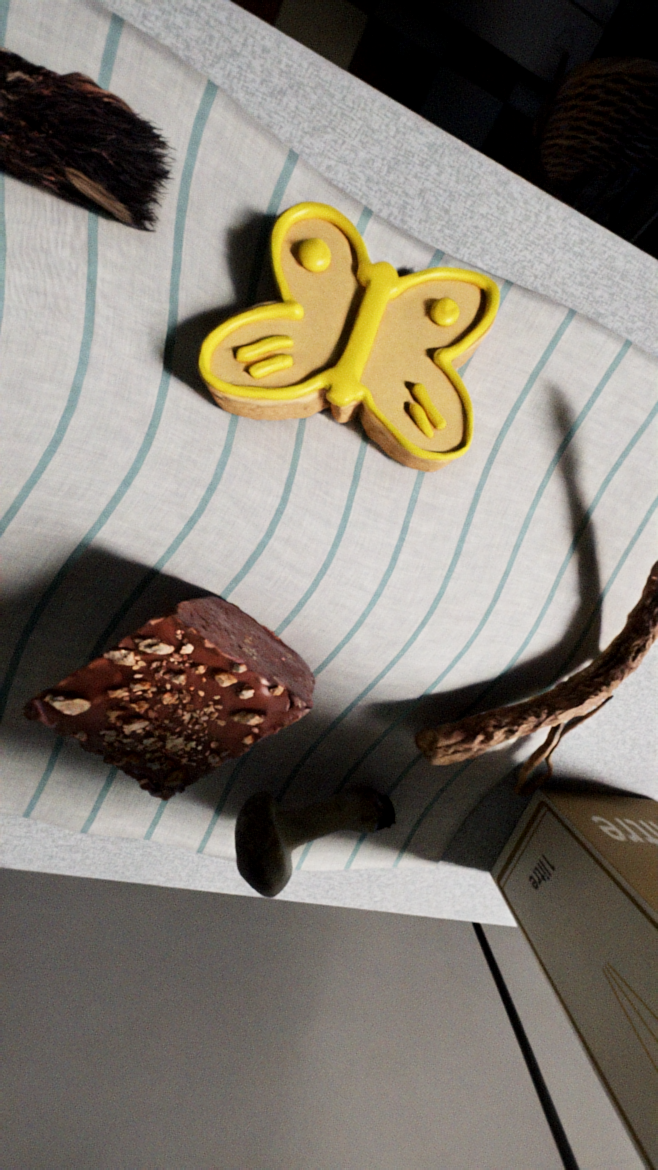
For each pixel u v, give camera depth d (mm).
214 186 72
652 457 99
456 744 97
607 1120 137
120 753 68
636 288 88
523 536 101
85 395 79
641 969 80
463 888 137
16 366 77
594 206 657
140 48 66
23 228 71
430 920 199
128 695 66
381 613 102
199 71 68
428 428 78
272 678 72
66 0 63
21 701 96
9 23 63
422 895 135
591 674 104
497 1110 131
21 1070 107
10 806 103
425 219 79
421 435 79
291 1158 106
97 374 79
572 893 101
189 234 74
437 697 112
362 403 79
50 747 100
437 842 127
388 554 97
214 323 79
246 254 76
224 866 120
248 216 74
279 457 88
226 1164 102
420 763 117
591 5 630
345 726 110
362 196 77
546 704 102
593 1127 134
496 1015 162
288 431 86
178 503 88
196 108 69
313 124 73
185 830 112
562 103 592
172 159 70
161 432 83
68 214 71
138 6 65
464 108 743
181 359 80
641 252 88
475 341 77
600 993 86
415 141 75
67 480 83
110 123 60
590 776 129
